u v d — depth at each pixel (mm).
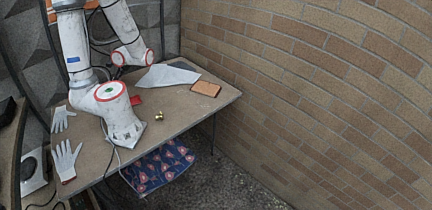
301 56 596
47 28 441
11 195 136
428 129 246
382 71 366
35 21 408
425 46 210
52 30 510
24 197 312
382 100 393
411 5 203
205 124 1415
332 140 611
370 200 491
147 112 686
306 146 735
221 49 916
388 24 295
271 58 707
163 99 772
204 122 1413
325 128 623
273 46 674
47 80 585
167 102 758
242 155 1191
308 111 665
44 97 603
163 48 1055
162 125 638
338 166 617
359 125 492
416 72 261
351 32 409
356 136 513
